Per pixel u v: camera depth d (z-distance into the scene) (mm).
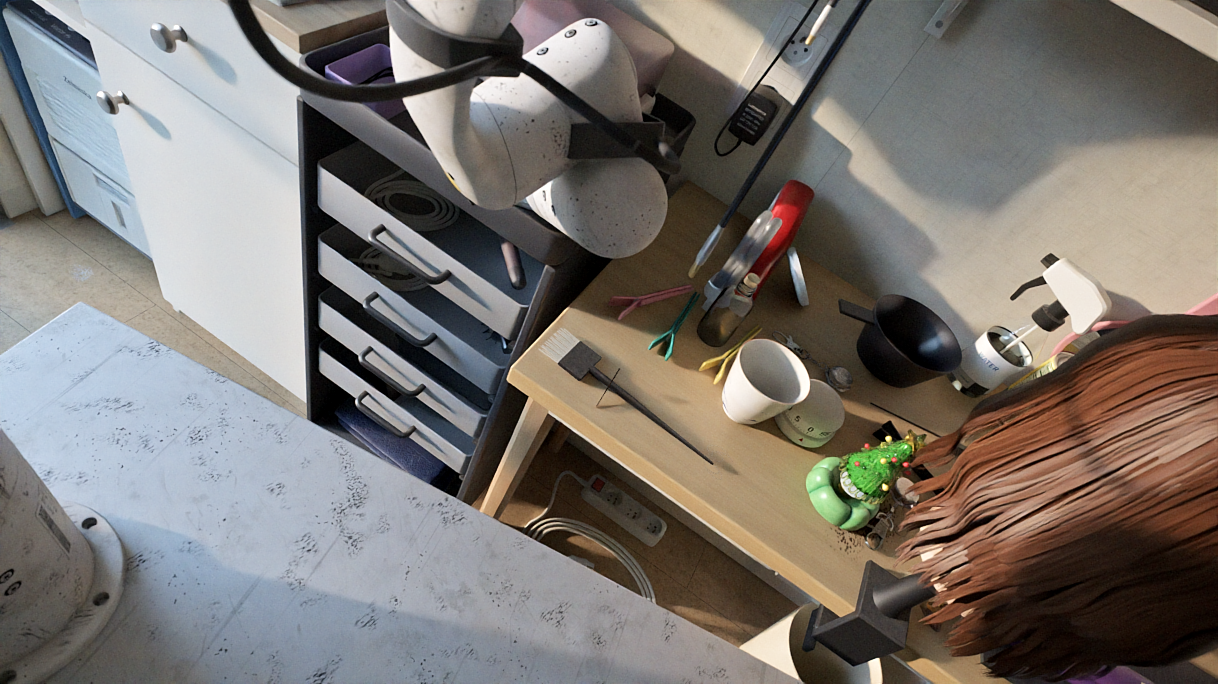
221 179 938
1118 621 359
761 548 598
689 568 1396
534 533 1321
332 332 979
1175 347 358
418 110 342
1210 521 314
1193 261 708
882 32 723
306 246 858
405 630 466
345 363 1107
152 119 933
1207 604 326
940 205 801
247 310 1152
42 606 364
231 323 1219
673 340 697
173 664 411
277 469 506
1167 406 338
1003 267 808
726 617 1355
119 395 500
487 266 840
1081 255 758
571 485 1424
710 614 1348
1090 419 370
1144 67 634
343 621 457
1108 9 622
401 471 538
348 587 471
